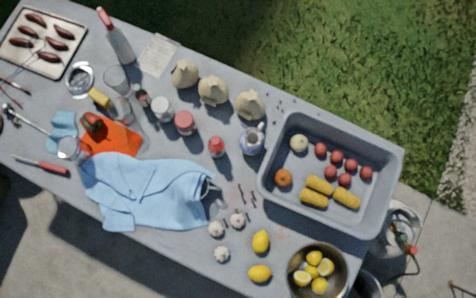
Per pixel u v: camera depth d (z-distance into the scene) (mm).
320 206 1345
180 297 2005
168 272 2031
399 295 2011
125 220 1350
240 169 1401
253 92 1296
